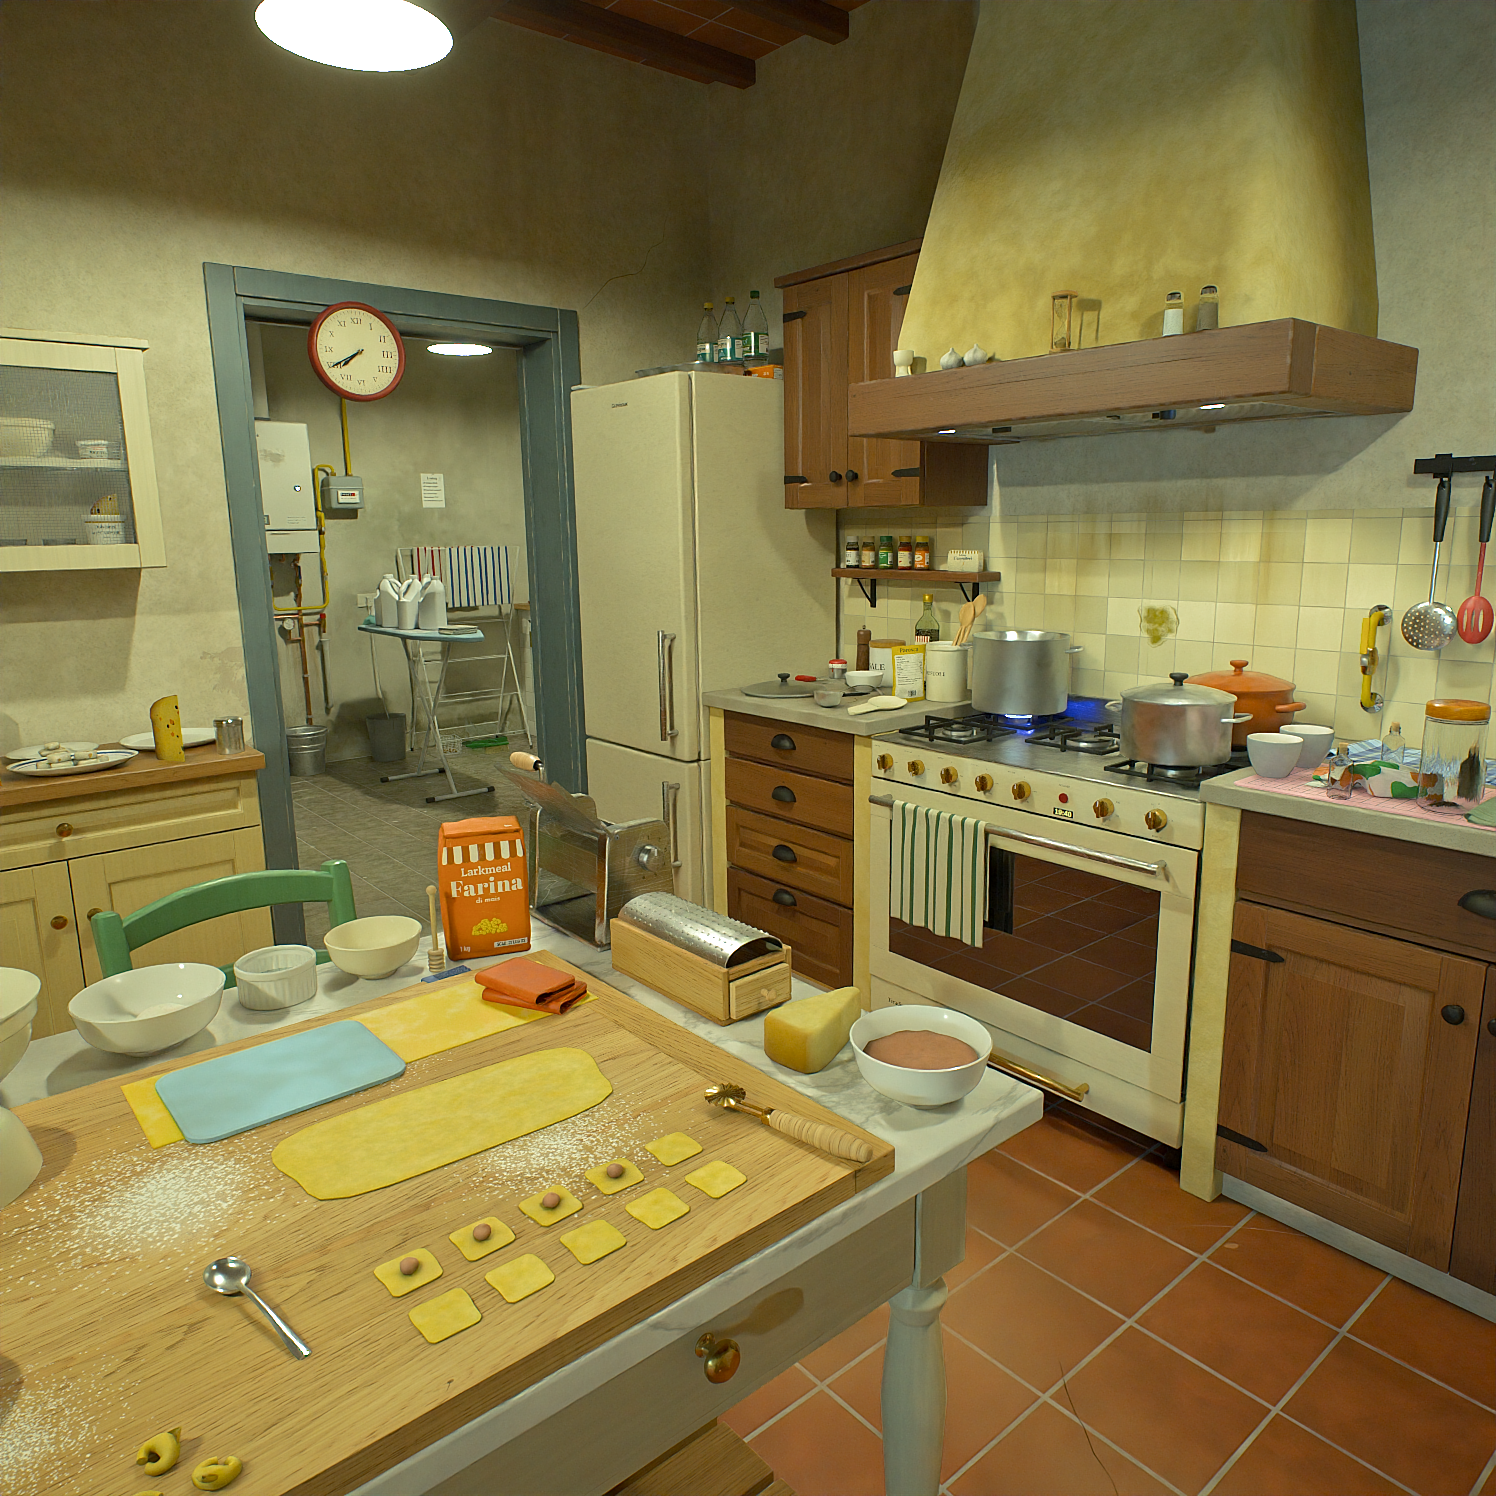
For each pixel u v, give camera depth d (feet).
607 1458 2.715
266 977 4.046
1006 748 8.619
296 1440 2.057
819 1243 2.809
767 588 11.278
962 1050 3.418
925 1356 3.605
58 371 8.856
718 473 10.657
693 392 10.348
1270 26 6.581
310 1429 2.081
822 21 10.624
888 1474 3.755
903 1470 3.690
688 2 10.568
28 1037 3.473
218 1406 2.139
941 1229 3.502
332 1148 3.014
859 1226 2.907
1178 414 7.778
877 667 10.982
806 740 9.858
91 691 9.387
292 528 19.768
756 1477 4.555
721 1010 3.881
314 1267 2.539
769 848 10.492
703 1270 2.568
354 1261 2.558
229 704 10.127
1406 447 7.552
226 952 9.135
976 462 10.154
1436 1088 6.139
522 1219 2.704
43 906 8.215
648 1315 2.471
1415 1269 6.522
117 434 9.186
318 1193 2.811
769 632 11.381
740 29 11.161
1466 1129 6.068
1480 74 6.941
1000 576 10.290
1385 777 6.292
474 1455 2.197
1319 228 6.962
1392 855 6.150
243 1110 3.200
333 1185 2.844
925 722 9.386
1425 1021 6.159
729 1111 3.188
